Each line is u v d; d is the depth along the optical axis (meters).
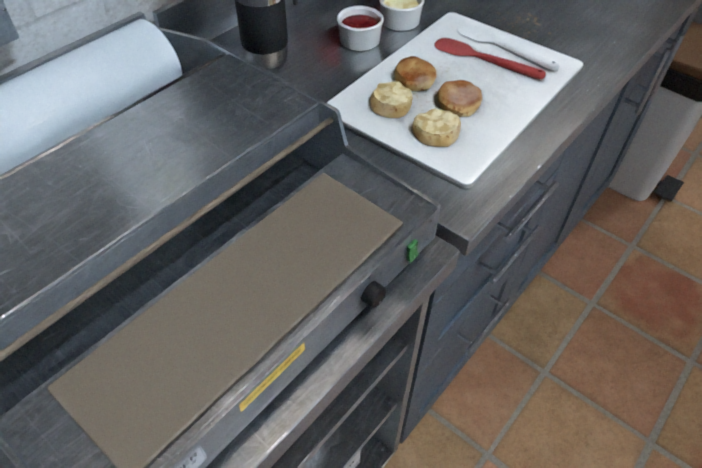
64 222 0.604
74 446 0.515
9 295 0.544
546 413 1.552
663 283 1.835
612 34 1.108
